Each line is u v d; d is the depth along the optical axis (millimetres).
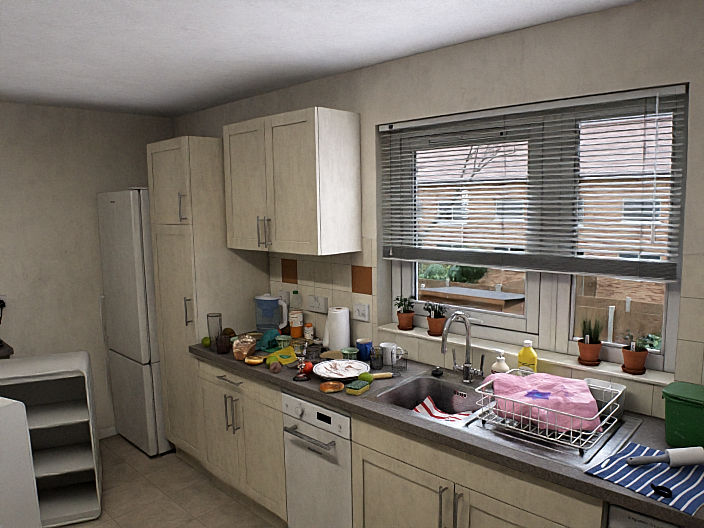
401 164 2570
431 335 2533
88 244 3635
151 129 3910
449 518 1827
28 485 2247
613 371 1948
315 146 2488
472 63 2222
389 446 1995
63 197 3489
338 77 2775
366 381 2227
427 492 1896
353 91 2711
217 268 3084
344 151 2629
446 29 2062
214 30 2018
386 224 2678
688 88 1787
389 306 2822
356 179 2708
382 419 1959
